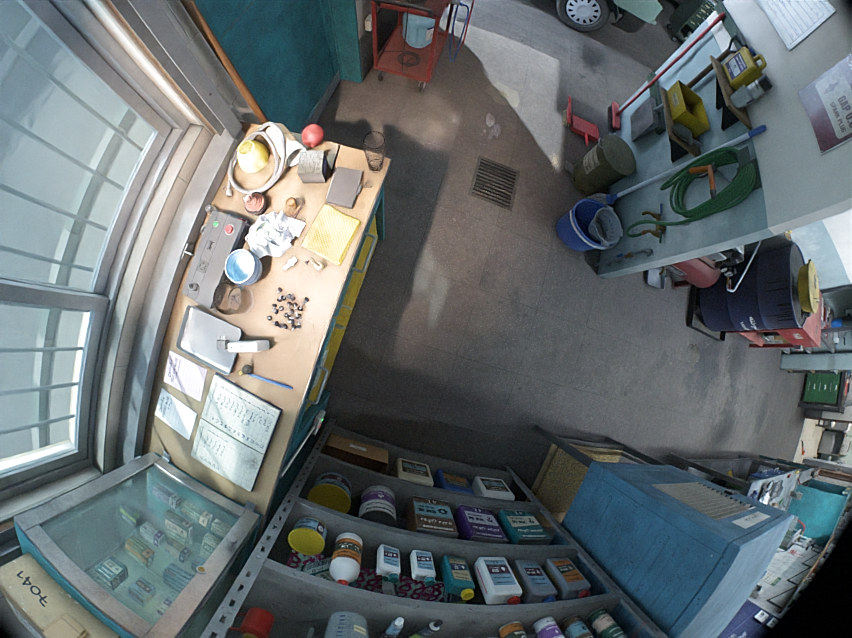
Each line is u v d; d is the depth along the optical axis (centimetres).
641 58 218.6
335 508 98.2
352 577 56.3
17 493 25.5
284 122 156.4
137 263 70.7
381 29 187.3
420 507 101.6
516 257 179.7
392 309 174.5
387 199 185.5
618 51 217.8
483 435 161.4
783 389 150.6
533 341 171.0
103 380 64.5
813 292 62.7
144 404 71.6
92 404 61.4
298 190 86.1
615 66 212.9
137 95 57.5
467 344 171.0
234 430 72.7
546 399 164.6
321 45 154.7
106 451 61.4
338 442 141.0
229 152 84.4
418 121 195.3
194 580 33.5
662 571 36.3
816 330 78.3
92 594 15.2
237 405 74.1
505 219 183.7
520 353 169.8
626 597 37.5
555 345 170.3
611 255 166.6
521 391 165.8
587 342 170.3
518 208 185.0
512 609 42.5
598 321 172.5
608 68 211.6
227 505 64.2
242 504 69.7
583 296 175.4
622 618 34.2
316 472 112.6
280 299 80.6
